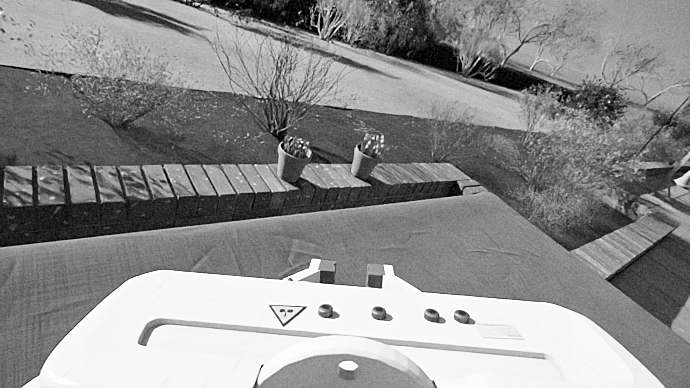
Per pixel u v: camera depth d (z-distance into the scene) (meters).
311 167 1.746
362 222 0.471
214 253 0.337
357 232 0.451
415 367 0.099
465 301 0.150
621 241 2.469
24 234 1.014
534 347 0.123
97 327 0.118
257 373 0.102
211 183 1.368
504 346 0.123
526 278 0.510
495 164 3.626
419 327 0.130
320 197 1.646
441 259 0.472
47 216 1.017
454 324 0.134
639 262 2.765
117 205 1.114
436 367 0.114
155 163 1.605
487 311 0.144
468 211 0.623
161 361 0.105
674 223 3.467
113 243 0.304
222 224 0.374
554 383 0.093
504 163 3.705
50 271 0.265
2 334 0.224
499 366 0.116
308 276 0.183
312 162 2.207
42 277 0.259
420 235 0.503
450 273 0.453
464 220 0.592
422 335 0.126
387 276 0.189
